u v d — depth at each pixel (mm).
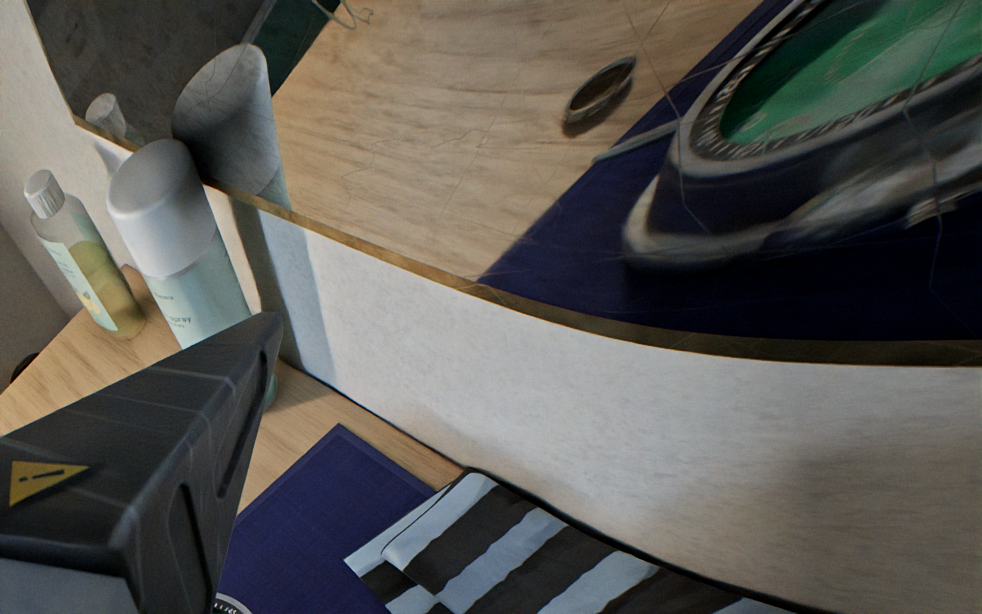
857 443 258
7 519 60
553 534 379
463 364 345
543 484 376
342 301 392
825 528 291
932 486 262
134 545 57
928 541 280
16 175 754
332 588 438
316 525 460
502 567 382
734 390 259
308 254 381
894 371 237
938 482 260
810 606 331
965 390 236
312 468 479
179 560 72
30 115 578
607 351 273
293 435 499
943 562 286
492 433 375
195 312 418
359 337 409
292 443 497
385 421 474
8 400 676
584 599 359
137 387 80
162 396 76
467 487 407
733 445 276
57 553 58
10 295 1129
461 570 388
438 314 330
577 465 340
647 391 277
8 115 626
